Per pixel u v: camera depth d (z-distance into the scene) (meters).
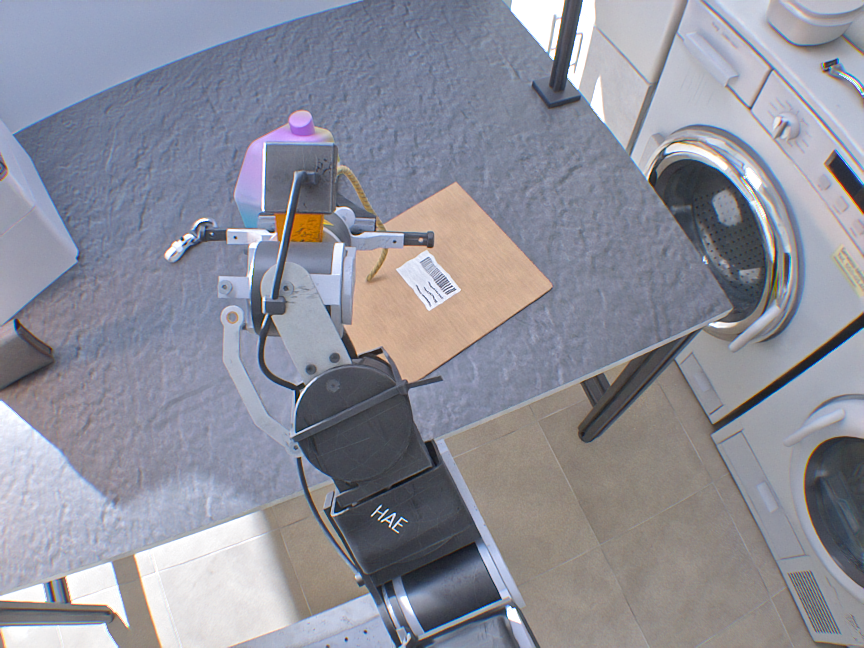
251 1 0.935
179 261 0.783
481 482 1.348
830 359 0.878
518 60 0.942
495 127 0.874
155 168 0.860
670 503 1.310
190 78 0.949
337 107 0.900
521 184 0.825
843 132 0.706
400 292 0.750
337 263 0.320
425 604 0.333
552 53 1.441
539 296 0.744
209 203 0.825
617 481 1.338
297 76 0.936
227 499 0.645
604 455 1.366
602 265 0.767
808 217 0.846
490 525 1.305
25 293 0.747
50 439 0.674
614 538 1.282
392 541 0.321
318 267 0.318
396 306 0.741
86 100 0.945
